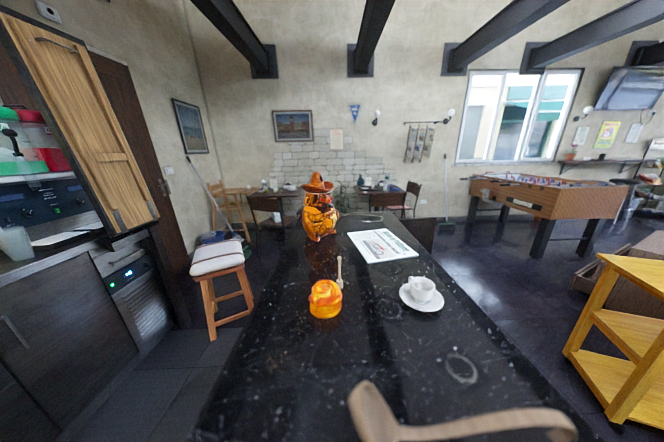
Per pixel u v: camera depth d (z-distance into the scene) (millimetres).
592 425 987
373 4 1590
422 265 724
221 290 2011
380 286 619
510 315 1638
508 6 1927
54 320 887
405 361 399
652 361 830
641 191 3532
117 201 1059
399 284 626
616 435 952
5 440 748
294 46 2795
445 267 2313
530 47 2876
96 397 1088
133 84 1859
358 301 560
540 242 2349
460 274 2180
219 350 1403
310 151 3264
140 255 1286
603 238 2935
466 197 3630
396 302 553
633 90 3017
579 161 3167
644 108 3142
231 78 2899
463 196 3622
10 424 761
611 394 1016
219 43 2756
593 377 1092
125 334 1181
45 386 854
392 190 2854
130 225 1110
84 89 970
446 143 3301
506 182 2747
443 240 2985
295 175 3391
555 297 1821
